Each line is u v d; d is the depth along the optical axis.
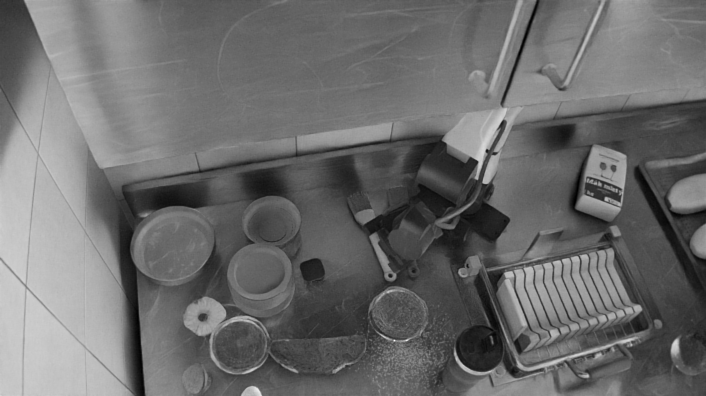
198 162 1.116
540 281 1.095
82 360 0.741
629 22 0.555
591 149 1.268
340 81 0.540
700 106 1.329
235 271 1.045
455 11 0.497
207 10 0.435
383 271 1.132
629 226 1.225
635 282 1.106
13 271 0.570
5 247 0.558
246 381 0.992
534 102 0.636
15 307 0.556
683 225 1.235
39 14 0.392
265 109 0.547
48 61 0.788
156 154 0.561
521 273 1.079
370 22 0.487
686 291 1.136
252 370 0.972
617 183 1.208
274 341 1.022
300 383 0.996
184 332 1.036
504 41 0.490
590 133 1.309
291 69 0.512
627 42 0.581
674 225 1.209
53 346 0.644
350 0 0.462
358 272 1.128
